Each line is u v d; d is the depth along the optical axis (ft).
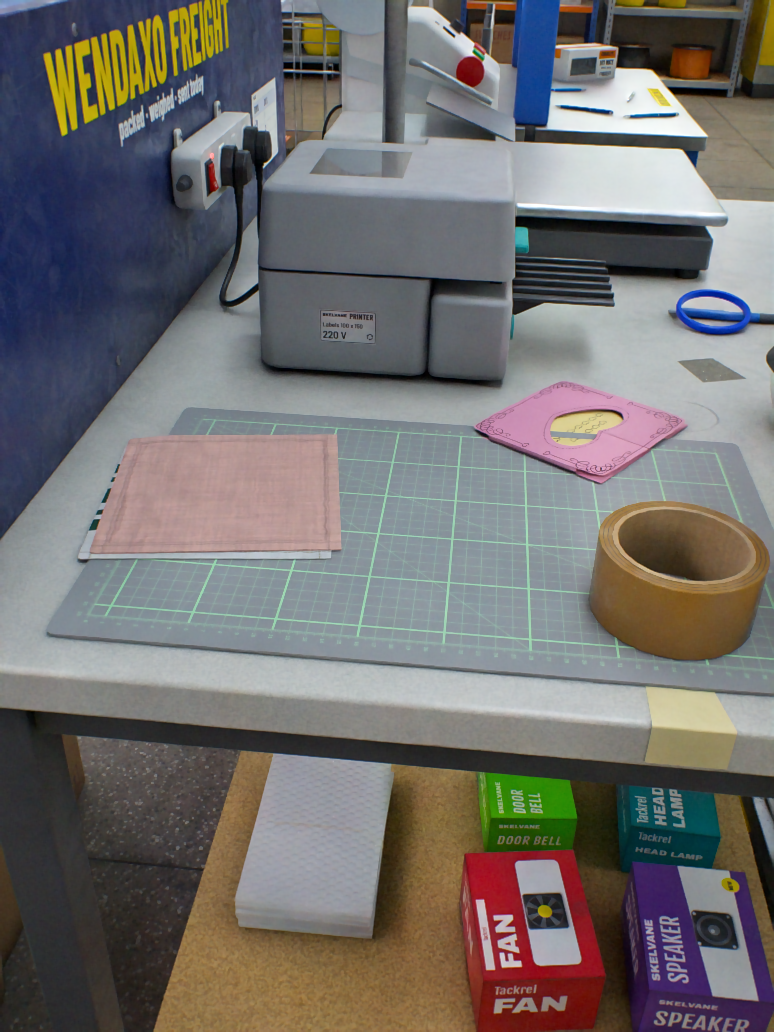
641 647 1.857
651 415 2.706
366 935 3.539
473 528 2.214
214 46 3.496
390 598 1.986
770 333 3.293
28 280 2.185
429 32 5.386
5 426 2.127
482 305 2.739
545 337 3.214
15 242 2.111
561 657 1.844
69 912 2.300
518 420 2.654
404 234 2.664
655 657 1.851
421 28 5.379
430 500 2.312
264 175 4.430
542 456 2.479
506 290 2.795
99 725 1.999
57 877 2.232
